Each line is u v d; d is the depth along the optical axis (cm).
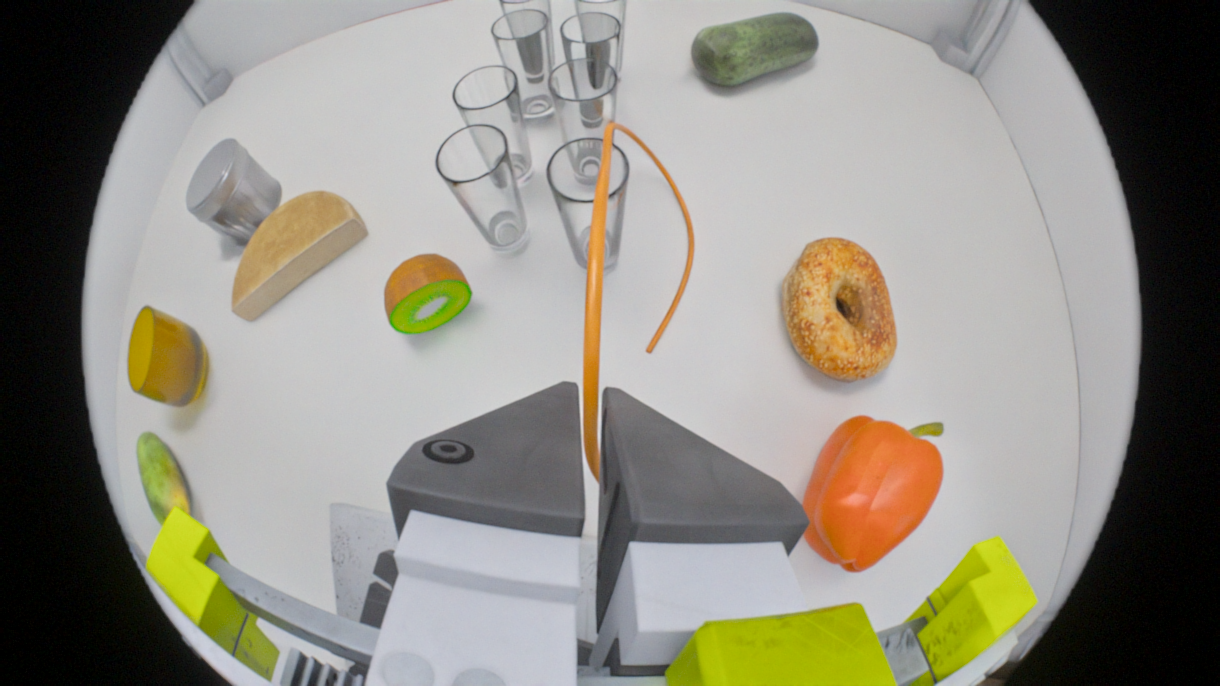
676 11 37.0
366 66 36.5
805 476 24.7
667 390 26.5
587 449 11.0
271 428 26.0
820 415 25.8
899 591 21.9
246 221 28.2
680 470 6.7
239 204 26.5
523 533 5.2
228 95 39.1
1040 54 20.3
